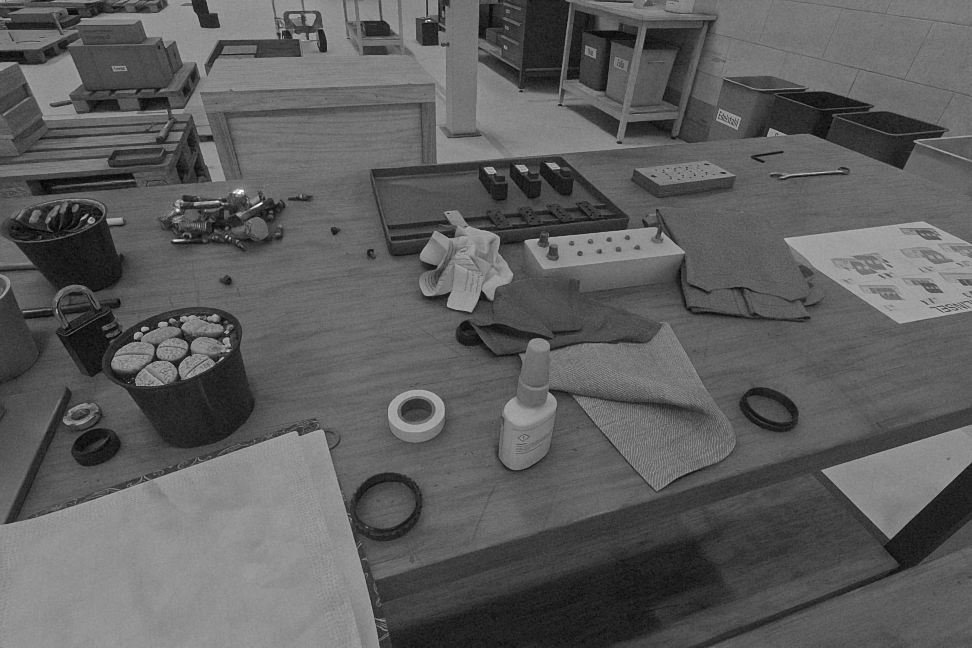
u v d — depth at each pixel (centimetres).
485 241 61.8
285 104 217.4
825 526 111.2
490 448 42.6
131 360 37.9
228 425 42.1
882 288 64.7
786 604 97.8
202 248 67.4
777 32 305.5
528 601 96.7
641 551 105.3
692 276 60.5
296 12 597.1
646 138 400.3
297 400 46.2
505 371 50.2
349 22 697.5
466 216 76.7
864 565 104.5
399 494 38.8
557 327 53.7
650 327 56.0
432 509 37.9
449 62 364.0
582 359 48.3
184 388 37.3
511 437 38.4
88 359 46.9
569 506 38.5
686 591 99.1
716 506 114.3
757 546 107.0
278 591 32.5
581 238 64.2
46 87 464.9
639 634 92.7
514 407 37.9
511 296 58.1
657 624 94.2
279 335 53.5
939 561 35.9
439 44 711.2
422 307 58.3
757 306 59.5
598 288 61.9
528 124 420.3
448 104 385.2
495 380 49.1
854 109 252.8
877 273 67.6
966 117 224.1
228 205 69.6
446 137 386.7
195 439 41.0
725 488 42.3
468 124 387.1
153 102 437.1
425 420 43.0
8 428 41.4
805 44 289.9
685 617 95.3
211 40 680.3
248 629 30.6
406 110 235.8
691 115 385.6
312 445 41.8
